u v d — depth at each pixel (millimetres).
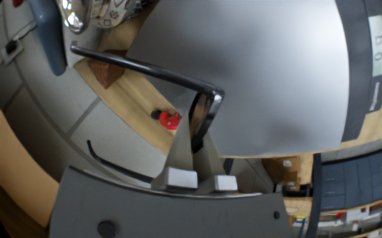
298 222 1194
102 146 293
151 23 117
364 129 108
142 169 363
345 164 1036
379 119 73
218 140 242
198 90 71
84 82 279
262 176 1049
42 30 60
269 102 134
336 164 1174
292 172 889
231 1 77
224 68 129
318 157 338
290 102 121
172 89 187
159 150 406
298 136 149
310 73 88
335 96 85
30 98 143
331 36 55
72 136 235
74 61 189
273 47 91
